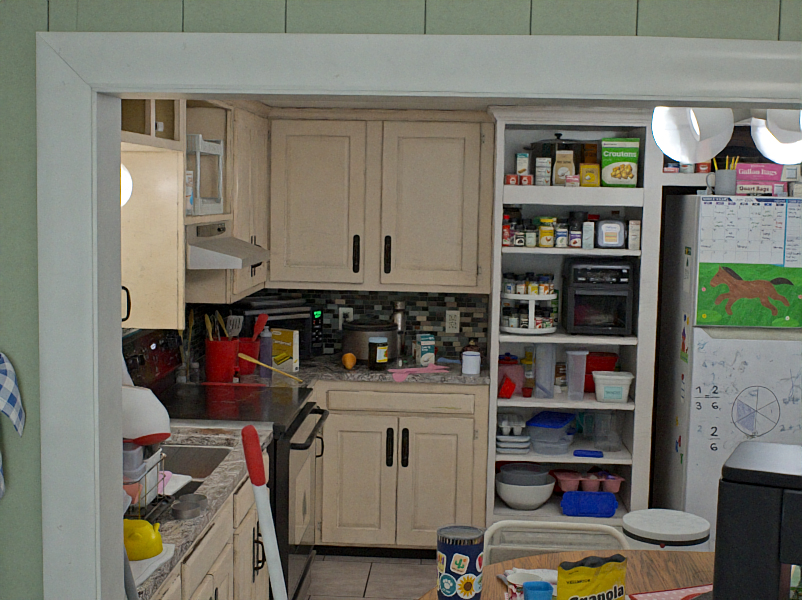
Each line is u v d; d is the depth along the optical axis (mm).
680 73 1586
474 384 5152
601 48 1584
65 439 1689
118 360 1790
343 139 5355
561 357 5718
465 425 5154
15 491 1715
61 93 1635
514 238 5074
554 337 5093
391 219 5377
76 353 1677
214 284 4671
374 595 4819
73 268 1663
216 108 4597
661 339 5545
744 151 5302
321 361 5495
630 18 1593
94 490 1702
